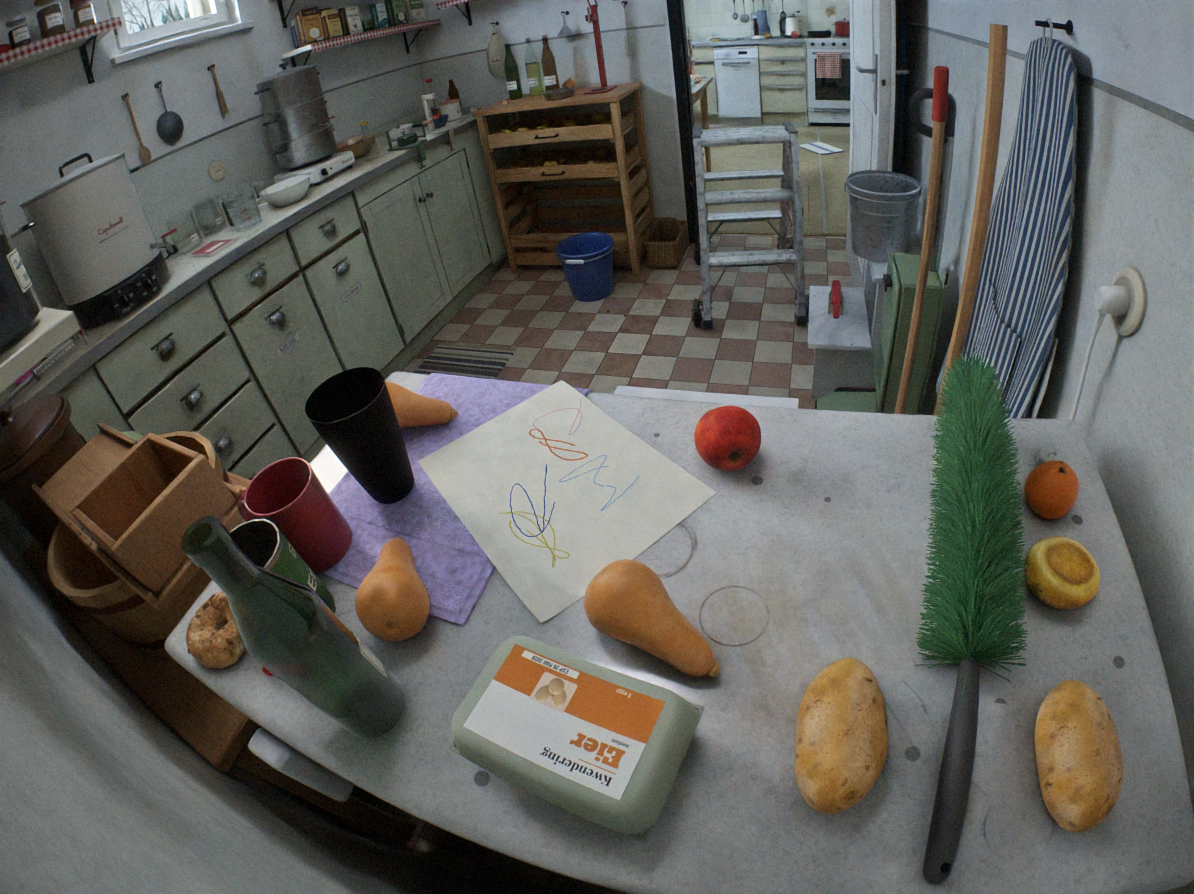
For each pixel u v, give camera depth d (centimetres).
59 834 7.4
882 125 171.3
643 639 38.0
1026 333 77.7
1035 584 36.2
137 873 9.4
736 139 214.7
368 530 53.0
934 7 139.4
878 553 45.6
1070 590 34.1
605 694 31.6
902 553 45.0
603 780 26.4
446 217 254.6
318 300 180.5
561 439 63.3
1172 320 42.2
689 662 36.9
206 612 40.8
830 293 198.7
